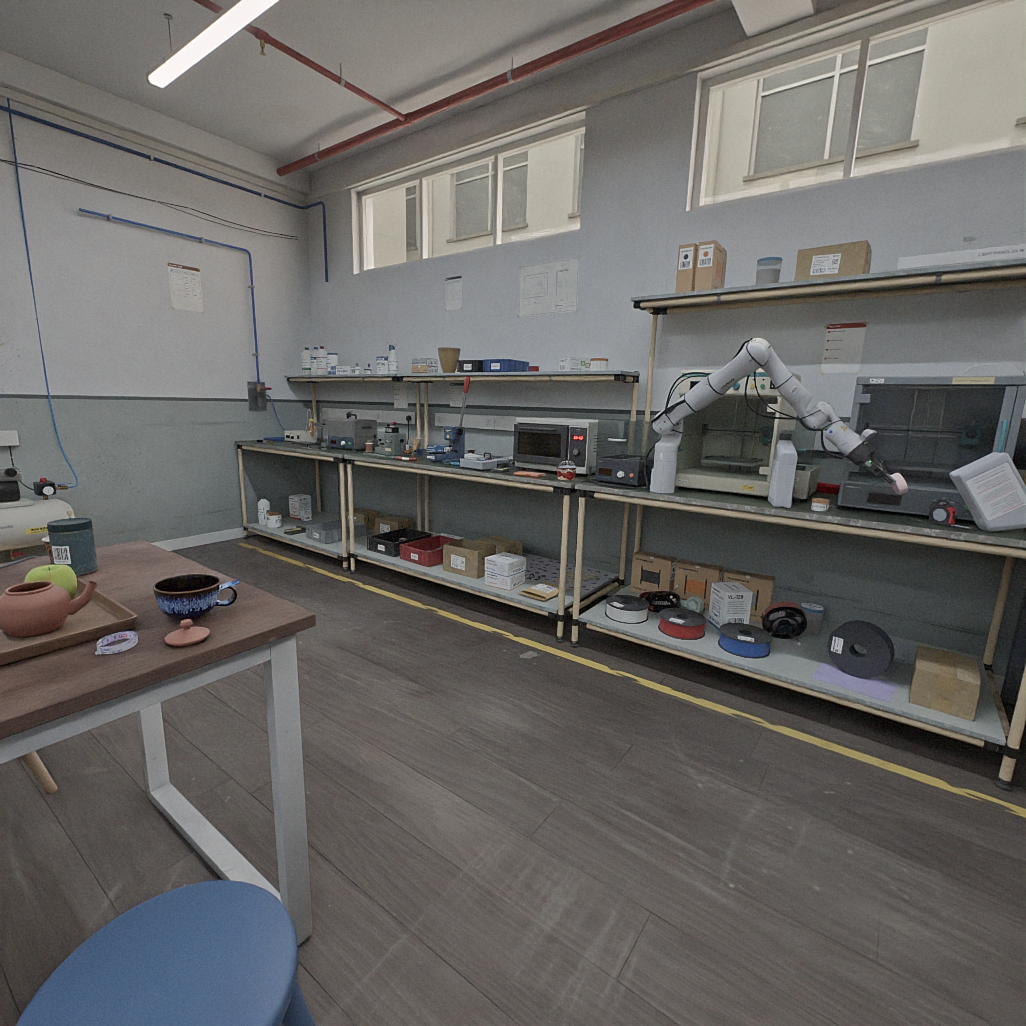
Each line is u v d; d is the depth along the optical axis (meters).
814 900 1.255
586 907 1.223
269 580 3.331
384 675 2.224
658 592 2.597
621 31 2.426
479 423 3.584
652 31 2.568
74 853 1.331
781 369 1.863
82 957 0.656
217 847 1.325
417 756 1.725
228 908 0.725
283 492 4.570
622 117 2.762
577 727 1.901
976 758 1.786
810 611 2.318
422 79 3.001
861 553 2.415
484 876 1.296
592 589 2.848
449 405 3.766
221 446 4.100
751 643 2.098
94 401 3.423
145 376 3.630
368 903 1.219
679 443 2.173
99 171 3.281
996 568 2.146
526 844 1.393
